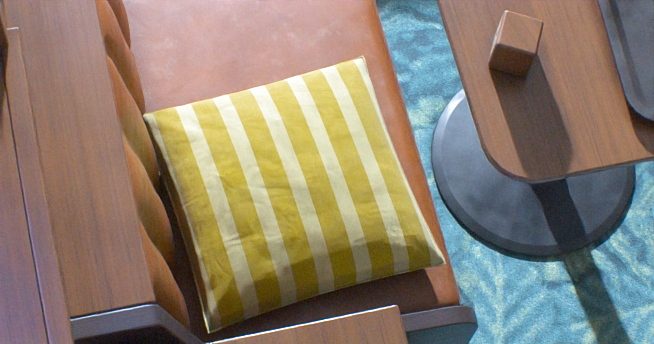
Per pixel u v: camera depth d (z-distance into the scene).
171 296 1.907
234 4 2.337
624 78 1.982
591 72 2.006
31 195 1.664
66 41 1.880
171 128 2.137
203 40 2.306
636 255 2.700
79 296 1.741
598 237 2.699
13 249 1.635
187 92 2.264
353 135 2.135
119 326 1.727
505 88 1.985
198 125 2.130
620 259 2.694
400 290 2.165
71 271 1.753
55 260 1.634
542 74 1.999
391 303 2.157
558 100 1.984
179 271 2.147
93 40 1.884
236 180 2.074
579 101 1.986
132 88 2.081
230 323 2.056
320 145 2.111
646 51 2.024
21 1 1.900
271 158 2.091
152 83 2.267
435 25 2.867
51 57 1.869
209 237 2.058
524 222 2.687
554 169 1.941
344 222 2.073
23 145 1.688
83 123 1.835
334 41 2.324
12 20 1.887
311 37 2.324
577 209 2.706
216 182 2.076
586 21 2.040
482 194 2.703
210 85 2.275
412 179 2.241
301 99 2.154
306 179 2.080
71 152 1.817
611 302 2.658
